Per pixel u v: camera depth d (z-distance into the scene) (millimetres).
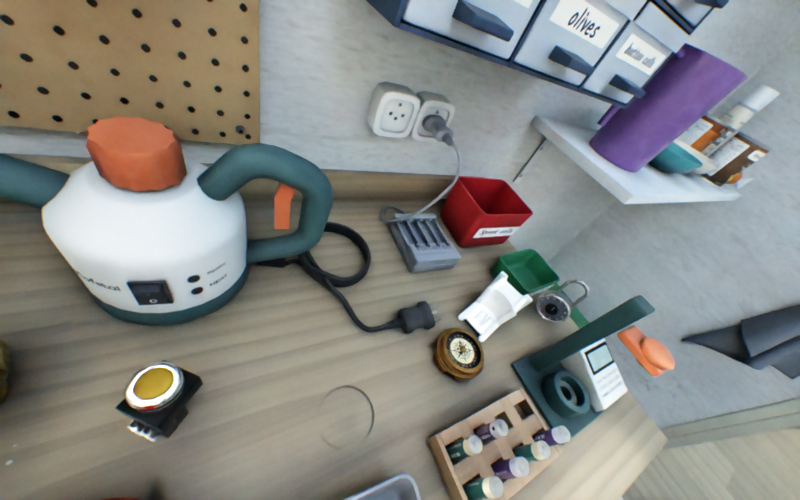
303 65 323
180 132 305
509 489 267
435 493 264
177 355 262
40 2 207
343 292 367
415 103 387
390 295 390
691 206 897
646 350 276
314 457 250
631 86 312
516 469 250
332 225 415
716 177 705
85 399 223
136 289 219
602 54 296
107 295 234
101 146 185
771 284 782
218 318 295
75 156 302
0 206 290
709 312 890
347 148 429
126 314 251
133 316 253
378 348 335
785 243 755
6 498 182
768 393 809
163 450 220
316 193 266
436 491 265
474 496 249
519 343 416
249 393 263
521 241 1001
